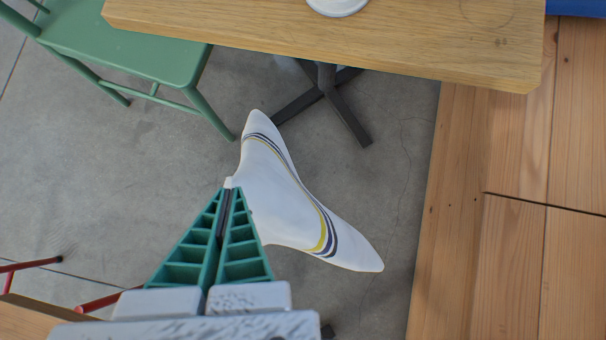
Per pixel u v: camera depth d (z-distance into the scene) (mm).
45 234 1130
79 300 1081
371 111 1180
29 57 1276
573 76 706
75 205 1148
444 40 417
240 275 127
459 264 762
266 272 124
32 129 1213
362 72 1213
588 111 689
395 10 428
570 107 692
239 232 139
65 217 1140
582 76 705
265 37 427
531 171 667
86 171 1172
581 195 654
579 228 641
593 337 601
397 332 1027
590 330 603
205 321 90
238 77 1227
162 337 87
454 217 841
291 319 89
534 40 412
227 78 1227
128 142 1189
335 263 320
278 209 203
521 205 654
